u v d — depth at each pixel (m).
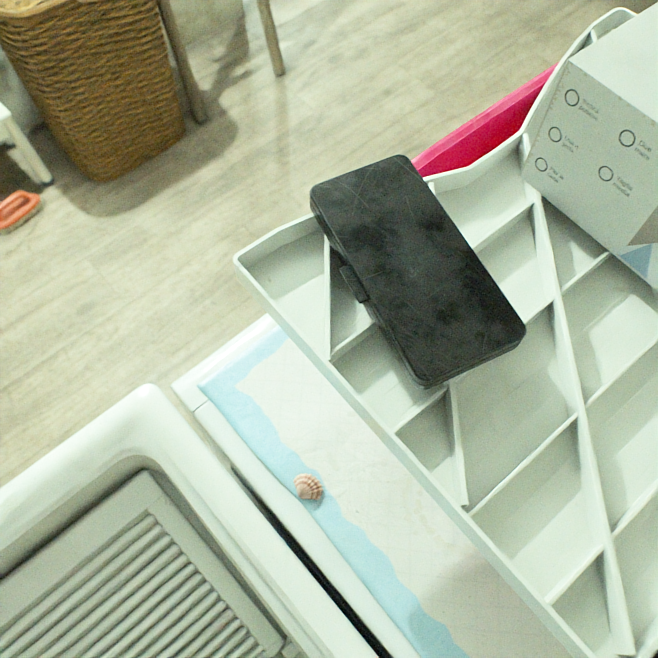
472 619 0.498
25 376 1.509
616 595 0.351
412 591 0.509
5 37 1.416
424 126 1.910
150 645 0.604
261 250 0.469
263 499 0.550
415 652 0.490
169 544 0.612
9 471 1.400
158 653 0.607
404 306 0.411
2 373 1.512
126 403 0.585
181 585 0.615
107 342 1.554
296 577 0.515
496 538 0.383
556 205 0.478
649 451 0.409
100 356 1.536
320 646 0.501
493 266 0.476
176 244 1.695
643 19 0.412
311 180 1.806
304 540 0.529
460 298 0.415
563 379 0.428
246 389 0.591
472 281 0.421
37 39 1.354
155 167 1.822
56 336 1.560
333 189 0.456
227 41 2.083
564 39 2.105
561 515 0.390
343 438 0.569
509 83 2.003
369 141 1.879
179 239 1.703
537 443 0.411
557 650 0.490
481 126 0.554
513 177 0.518
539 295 0.465
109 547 0.585
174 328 1.574
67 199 1.764
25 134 1.878
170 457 0.567
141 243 1.696
